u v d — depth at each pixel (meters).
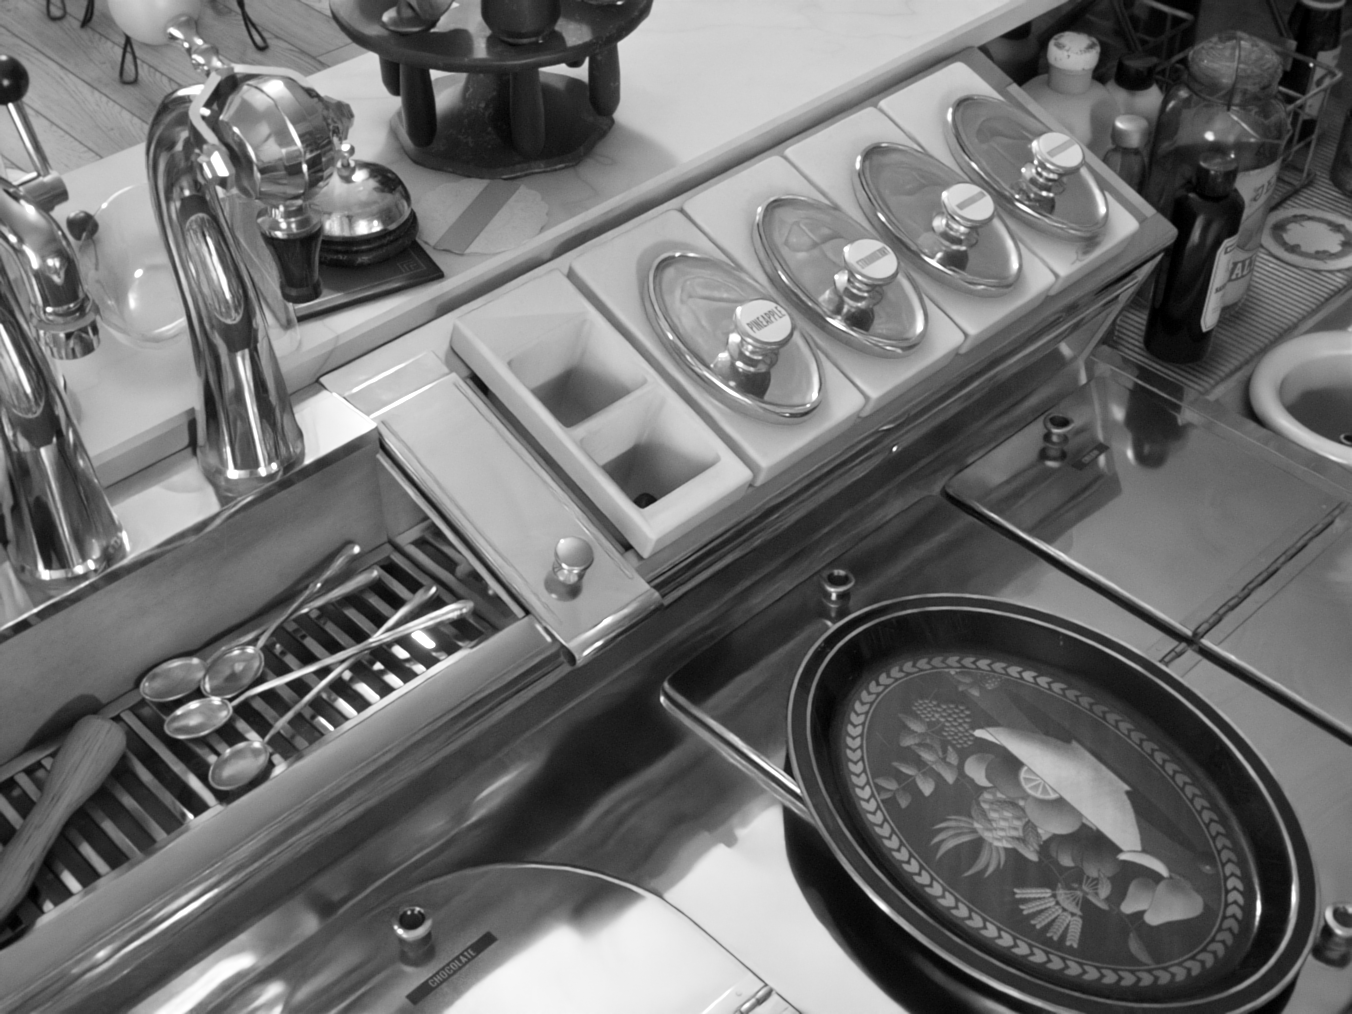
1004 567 1.379
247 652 1.122
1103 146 1.579
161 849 0.984
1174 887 1.147
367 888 1.167
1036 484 1.453
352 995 1.095
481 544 1.131
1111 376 1.586
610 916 1.139
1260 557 1.387
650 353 1.232
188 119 0.936
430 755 1.115
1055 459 1.476
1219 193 1.521
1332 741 1.246
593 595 1.130
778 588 1.381
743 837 1.199
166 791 1.046
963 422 1.475
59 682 1.063
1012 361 1.418
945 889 1.143
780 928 1.145
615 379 1.246
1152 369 1.625
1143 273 1.505
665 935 1.129
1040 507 1.431
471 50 1.242
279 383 1.090
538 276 1.241
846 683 1.268
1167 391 1.570
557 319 1.222
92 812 1.034
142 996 1.093
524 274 1.275
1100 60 1.758
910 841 1.170
